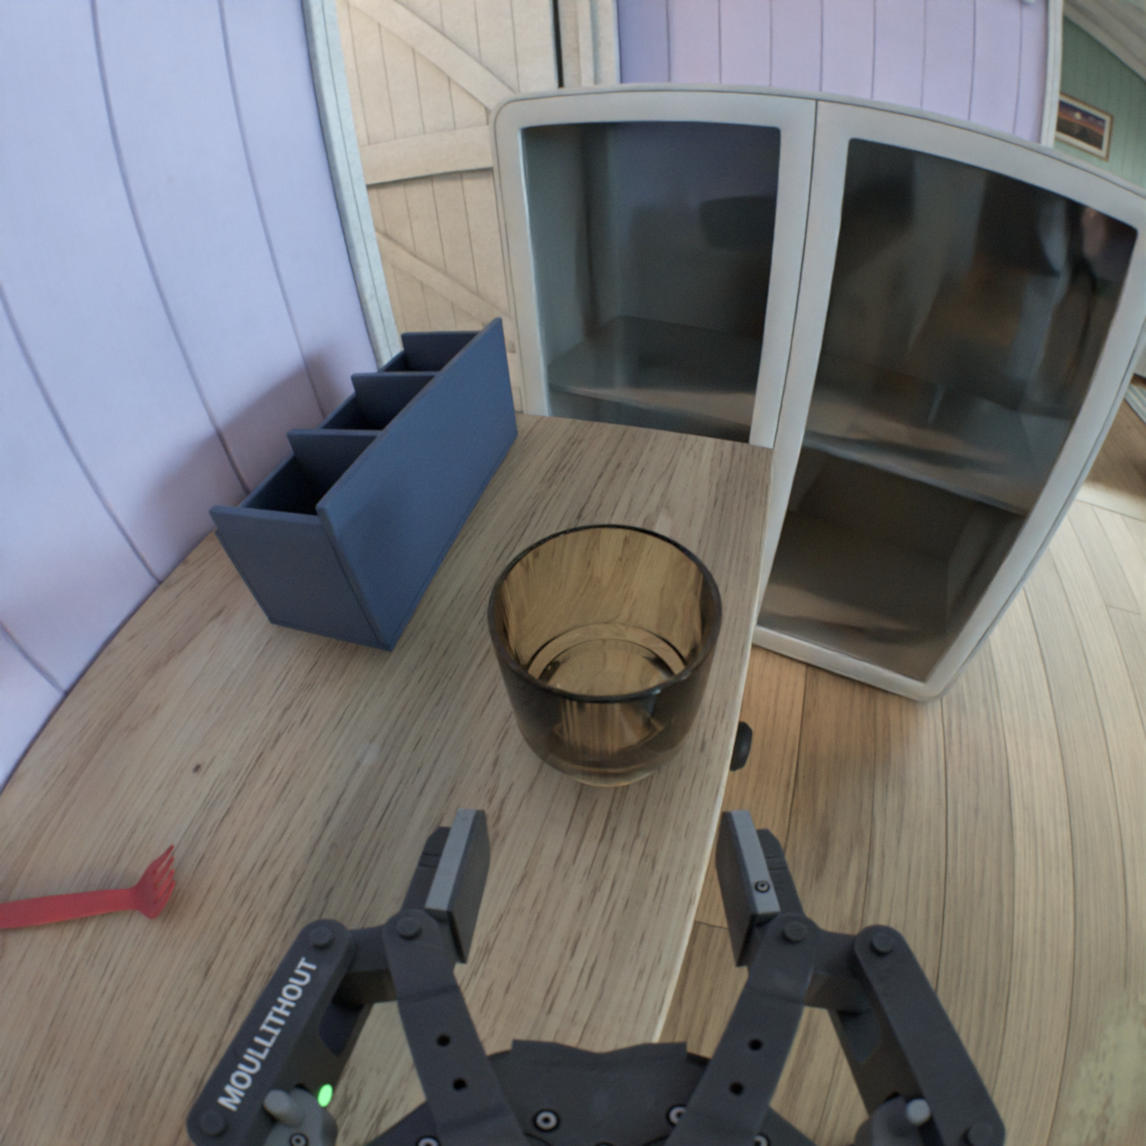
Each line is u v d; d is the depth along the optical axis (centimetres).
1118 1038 36.8
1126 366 38.2
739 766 33.5
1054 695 84.1
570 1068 7.0
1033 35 52.3
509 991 16.9
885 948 8.5
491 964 17.7
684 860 20.2
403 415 26.6
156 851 20.2
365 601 25.7
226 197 30.6
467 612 30.4
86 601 28.6
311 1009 7.6
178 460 34.3
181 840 20.8
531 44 88.5
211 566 34.7
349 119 37.2
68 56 13.3
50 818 20.6
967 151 35.2
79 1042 12.4
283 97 30.9
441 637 29.2
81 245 21.6
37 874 18.1
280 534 23.6
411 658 28.3
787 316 57.9
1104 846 61.1
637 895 19.4
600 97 48.8
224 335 35.2
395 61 96.4
